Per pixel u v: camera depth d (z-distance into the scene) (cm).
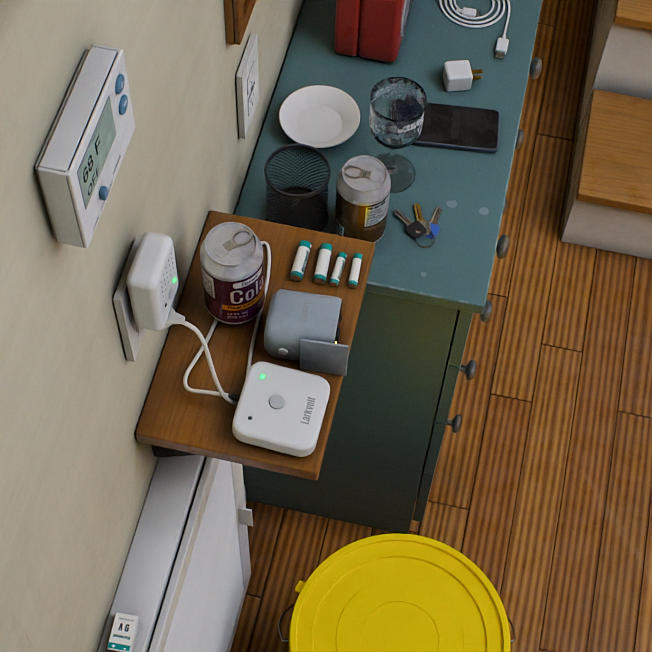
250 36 149.9
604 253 263.6
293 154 168.7
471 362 204.9
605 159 251.2
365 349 175.7
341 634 183.5
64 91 89.4
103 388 117.3
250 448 132.6
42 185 87.2
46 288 94.7
